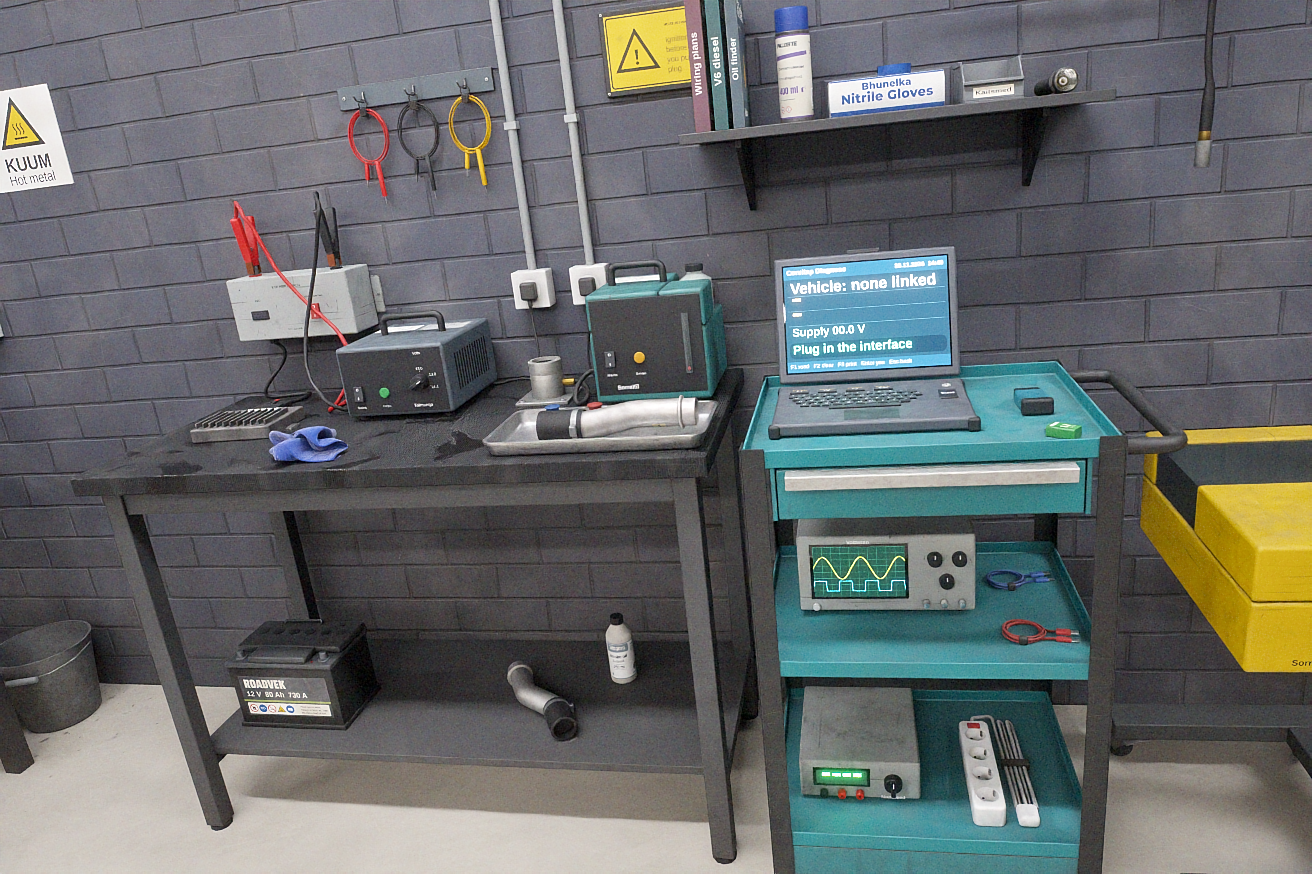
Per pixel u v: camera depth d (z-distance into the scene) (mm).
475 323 2074
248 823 2122
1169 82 1758
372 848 2001
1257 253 1824
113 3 2111
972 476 1318
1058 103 1593
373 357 1928
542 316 2158
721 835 1831
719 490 2122
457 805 2110
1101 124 1804
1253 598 1319
